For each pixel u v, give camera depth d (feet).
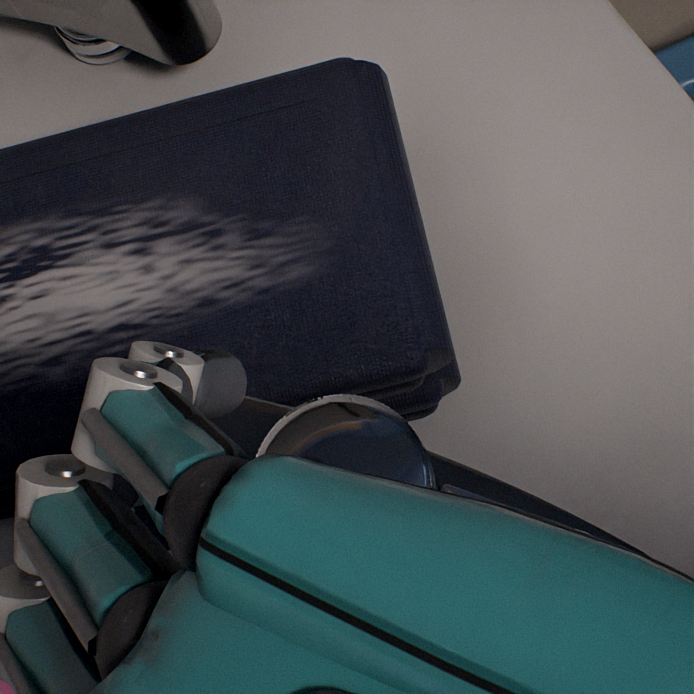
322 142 0.917
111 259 0.912
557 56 1.070
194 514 0.295
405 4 1.114
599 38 1.069
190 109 0.946
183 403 0.346
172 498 0.301
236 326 0.879
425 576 0.260
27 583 0.414
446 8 1.105
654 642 0.241
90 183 0.939
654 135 1.030
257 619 0.280
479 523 0.268
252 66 1.120
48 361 0.895
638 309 0.982
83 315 0.903
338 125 0.919
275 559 0.275
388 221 0.889
